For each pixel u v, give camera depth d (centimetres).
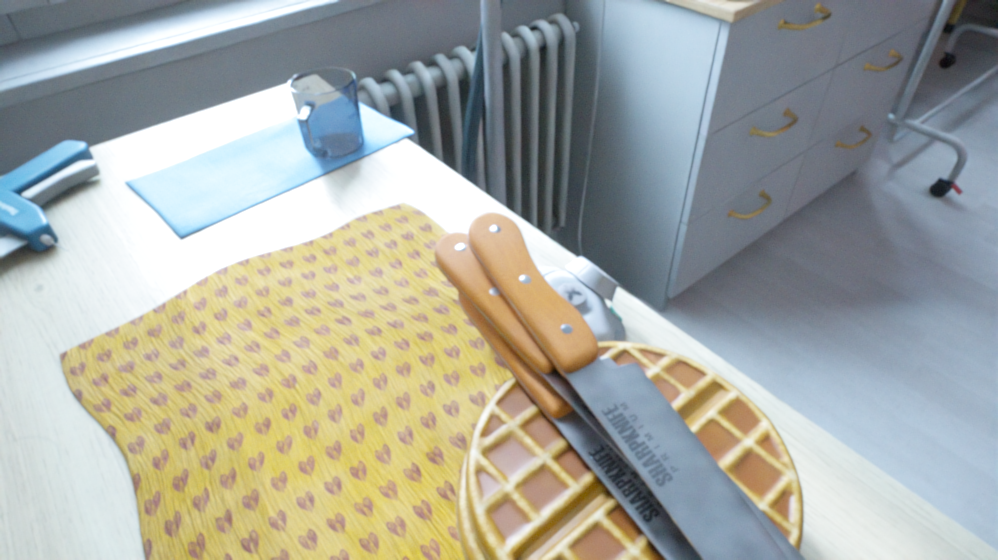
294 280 56.2
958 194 190.1
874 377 144.6
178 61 95.9
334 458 42.8
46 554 38.4
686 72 122.1
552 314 34.8
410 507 40.1
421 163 70.1
